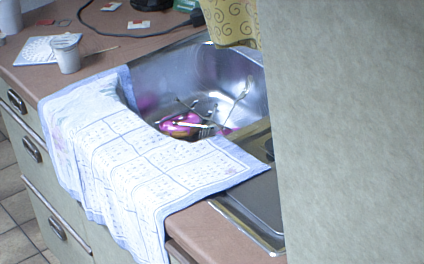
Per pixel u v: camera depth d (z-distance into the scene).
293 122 1.186
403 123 0.978
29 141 2.510
